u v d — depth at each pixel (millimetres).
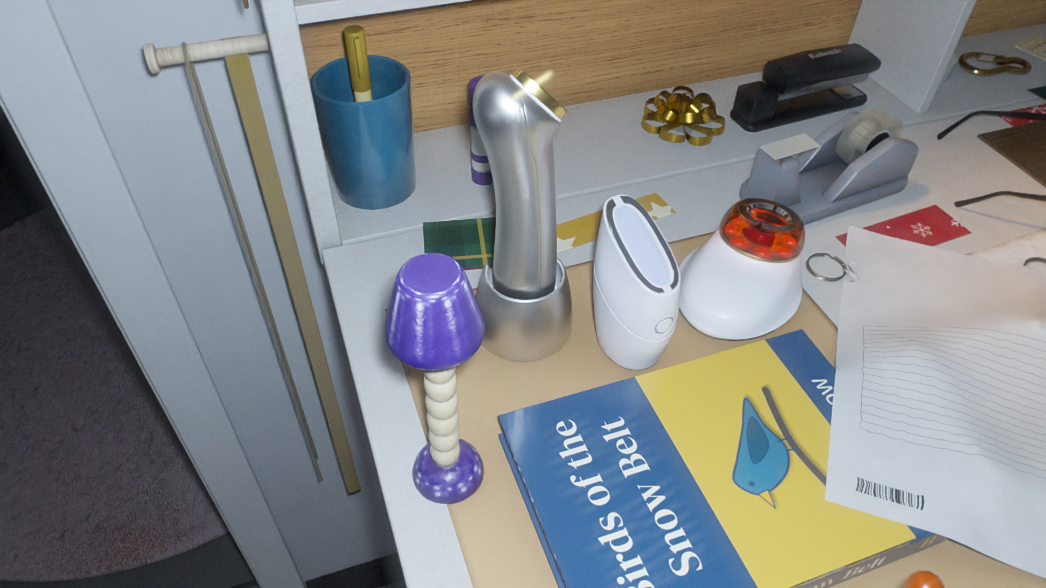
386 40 625
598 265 468
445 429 394
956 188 650
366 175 589
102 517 1375
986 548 397
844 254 586
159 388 798
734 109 714
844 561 384
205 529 1363
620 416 446
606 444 432
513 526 419
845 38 797
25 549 1328
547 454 427
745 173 659
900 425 444
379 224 602
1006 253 589
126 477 1436
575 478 416
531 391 486
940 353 479
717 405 453
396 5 484
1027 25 880
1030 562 399
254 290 767
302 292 691
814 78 689
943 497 409
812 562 383
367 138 564
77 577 1297
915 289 556
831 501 408
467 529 417
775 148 578
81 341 1676
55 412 1539
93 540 1343
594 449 430
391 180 600
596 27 685
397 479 439
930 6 691
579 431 438
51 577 1293
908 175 662
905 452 430
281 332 820
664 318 450
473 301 333
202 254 716
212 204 683
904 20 724
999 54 829
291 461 981
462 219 613
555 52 688
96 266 671
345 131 560
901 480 417
